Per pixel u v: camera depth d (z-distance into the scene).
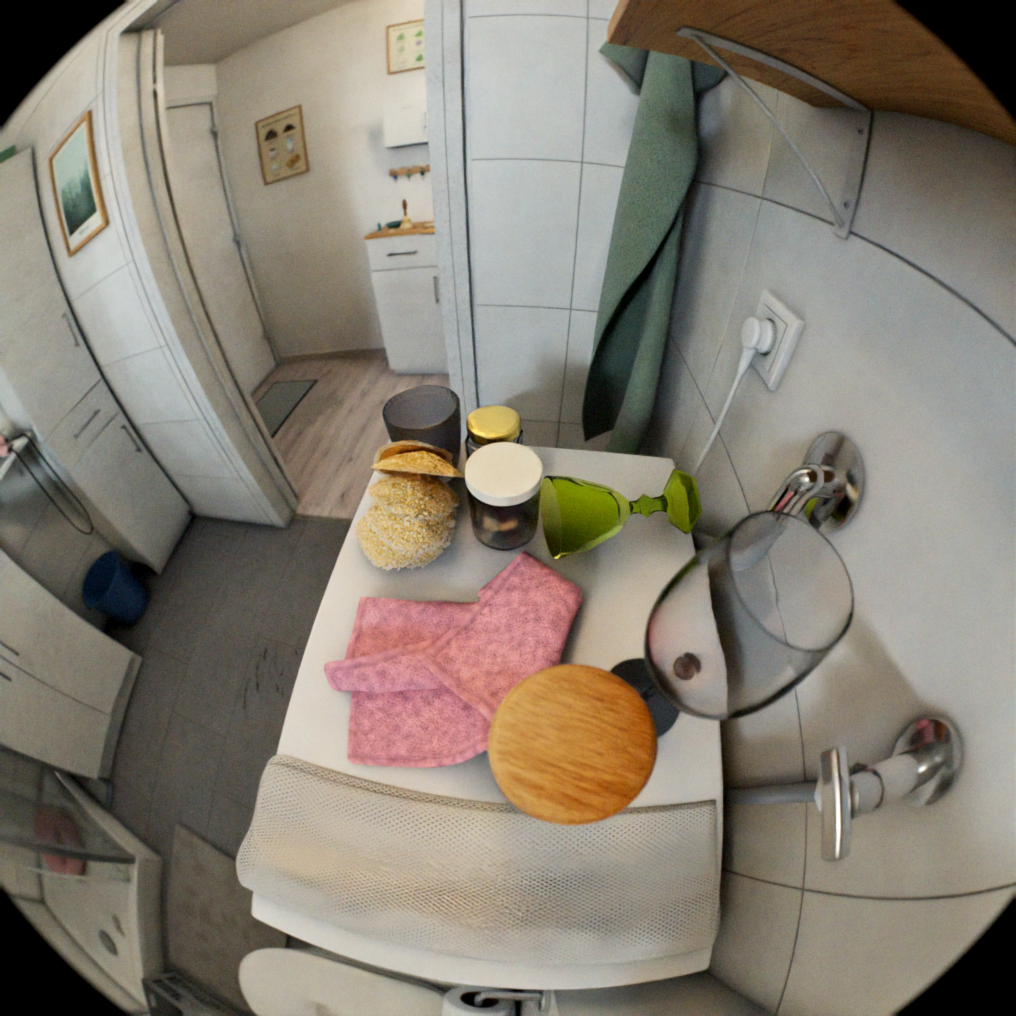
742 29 0.064
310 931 0.150
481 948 0.151
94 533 1.039
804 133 0.165
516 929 0.162
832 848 0.080
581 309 0.702
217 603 1.218
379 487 0.342
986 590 0.086
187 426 1.034
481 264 0.646
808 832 0.163
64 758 0.457
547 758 0.146
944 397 0.118
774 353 0.302
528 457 0.360
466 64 0.337
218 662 1.067
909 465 0.154
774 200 0.255
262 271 1.860
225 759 0.851
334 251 1.801
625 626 0.347
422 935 0.156
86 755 0.565
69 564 0.883
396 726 0.282
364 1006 0.217
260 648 1.123
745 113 0.238
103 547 1.093
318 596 1.269
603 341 0.658
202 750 0.851
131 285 0.598
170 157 0.454
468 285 0.679
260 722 0.956
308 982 0.232
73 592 0.894
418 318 1.871
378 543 0.372
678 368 0.609
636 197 0.392
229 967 0.314
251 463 1.202
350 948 0.146
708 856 0.199
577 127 0.421
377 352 2.353
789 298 0.274
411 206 1.607
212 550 1.377
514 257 0.631
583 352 0.779
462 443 0.511
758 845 0.212
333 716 0.286
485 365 0.829
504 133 0.442
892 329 0.154
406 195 1.556
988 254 0.052
